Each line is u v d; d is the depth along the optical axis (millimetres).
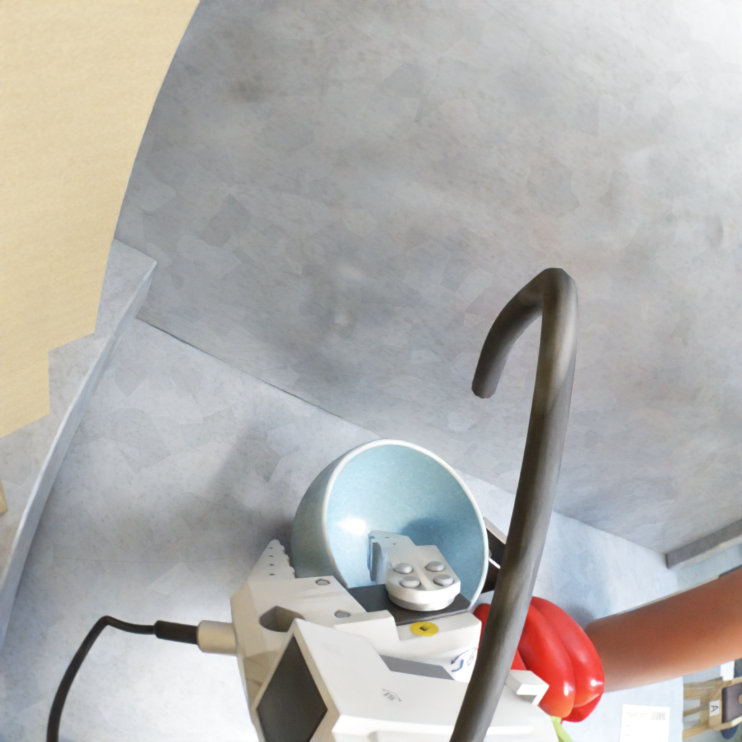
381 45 136
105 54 79
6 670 121
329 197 186
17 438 138
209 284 226
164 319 248
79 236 128
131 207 193
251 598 123
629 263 191
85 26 51
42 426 147
